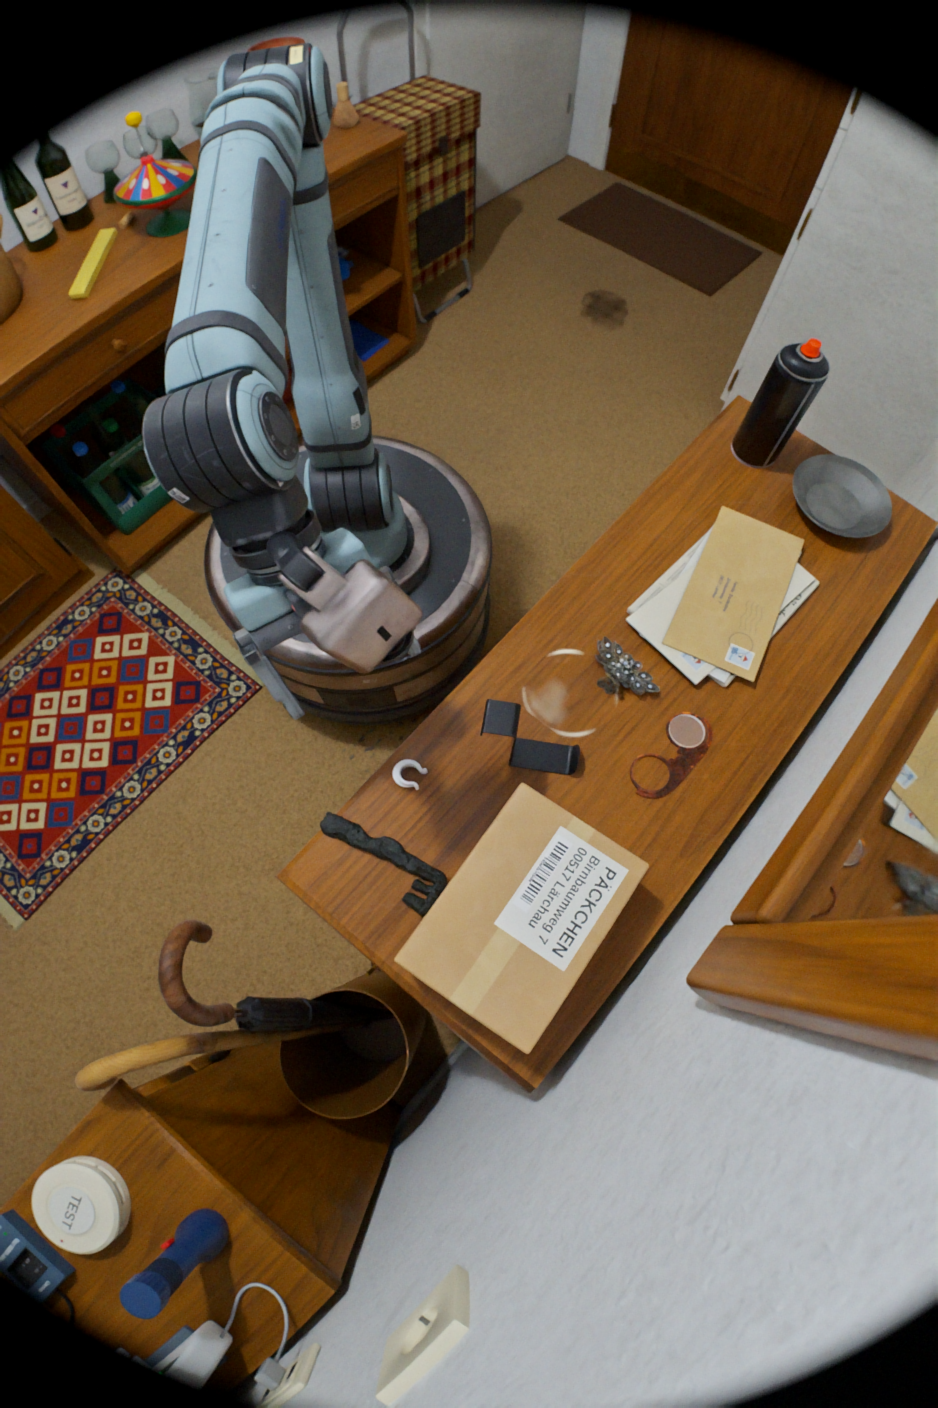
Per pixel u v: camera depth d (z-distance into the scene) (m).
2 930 1.447
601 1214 0.341
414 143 1.546
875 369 1.539
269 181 0.468
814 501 0.819
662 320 2.166
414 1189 0.761
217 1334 0.556
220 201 0.441
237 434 0.389
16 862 1.497
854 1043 0.269
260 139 0.467
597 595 0.766
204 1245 0.572
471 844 0.665
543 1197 0.426
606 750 0.703
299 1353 0.563
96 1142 0.641
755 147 2.036
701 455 0.841
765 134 1.971
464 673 1.556
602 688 0.727
